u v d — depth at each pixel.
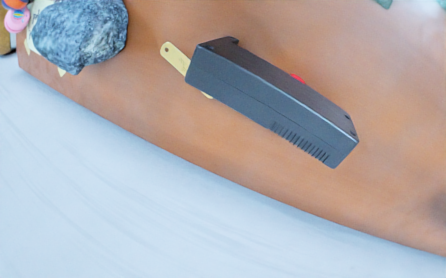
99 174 0.211
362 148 0.169
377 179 0.177
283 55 0.156
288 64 0.158
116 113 0.249
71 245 0.138
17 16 0.193
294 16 0.138
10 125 0.207
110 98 0.240
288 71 0.161
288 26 0.144
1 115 0.212
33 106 0.255
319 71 0.153
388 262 0.196
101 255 0.144
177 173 0.247
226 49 0.126
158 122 0.232
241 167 0.224
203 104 0.202
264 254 0.190
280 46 0.153
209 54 0.113
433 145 0.138
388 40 0.119
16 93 0.263
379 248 0.215
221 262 0.174
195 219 0.205
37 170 0.179
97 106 0.257
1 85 0.264
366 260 0.198
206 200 0.228
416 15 0.098
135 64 0.204
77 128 0.253
